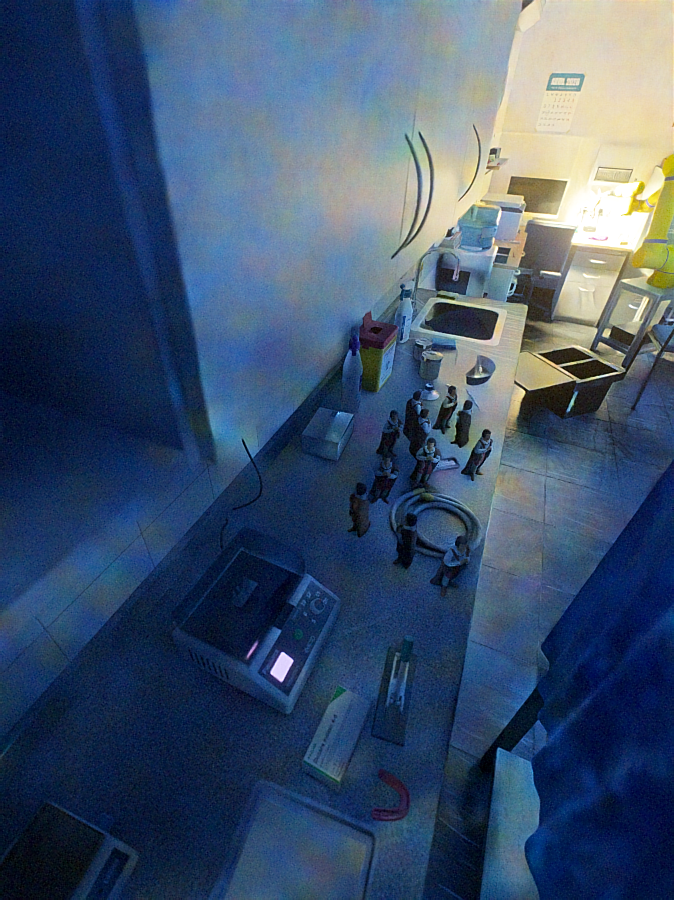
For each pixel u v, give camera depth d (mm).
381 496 1088
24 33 194
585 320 4350
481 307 2155
